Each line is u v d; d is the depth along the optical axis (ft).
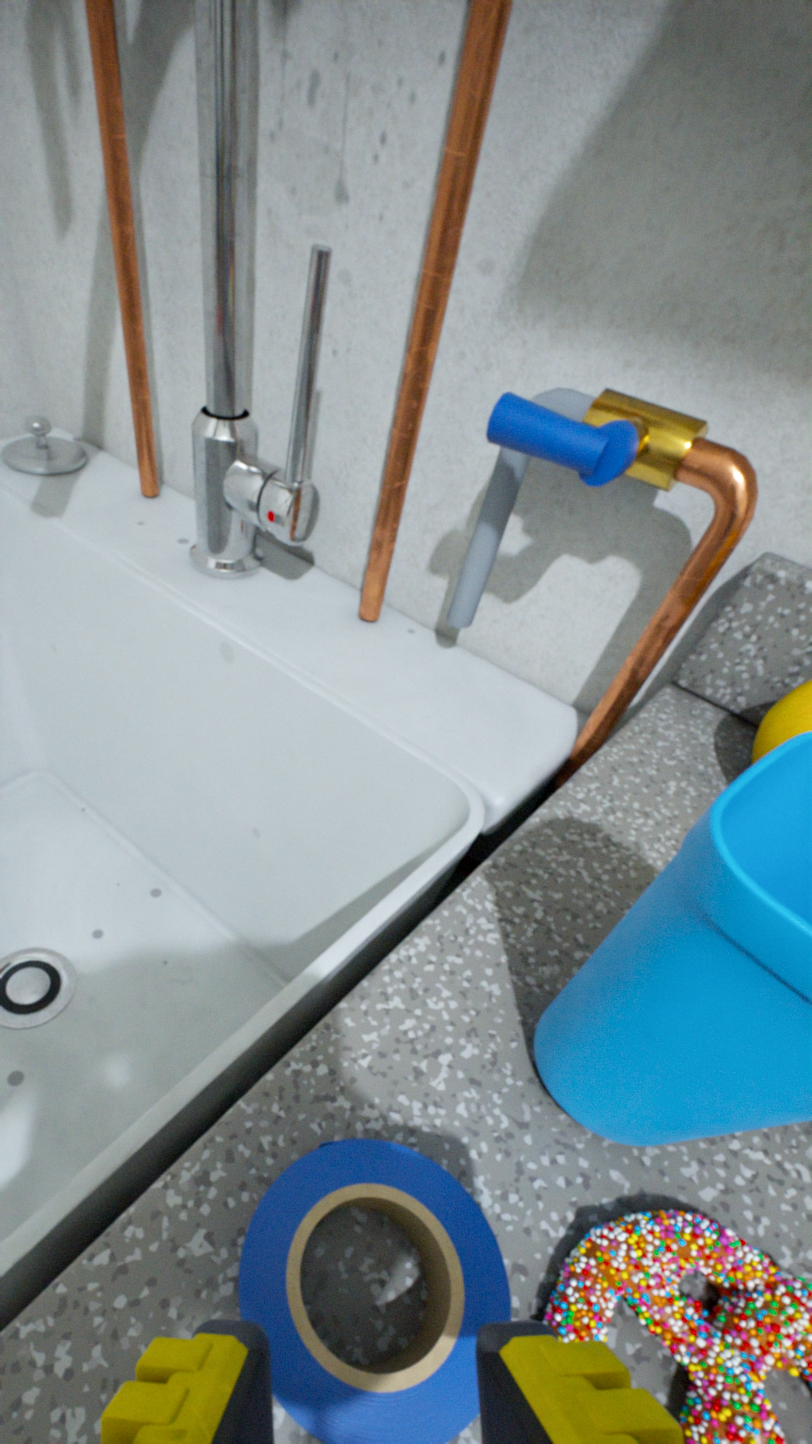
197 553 1.312
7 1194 1.519
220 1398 0.271
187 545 1.383
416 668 1.181
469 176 0.758
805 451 0.767
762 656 0.878
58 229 1.345
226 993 1.883
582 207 0.775
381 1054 0.583
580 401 0.810
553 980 0.646
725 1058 0.369
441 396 1.015
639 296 0.787
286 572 1.350
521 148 0.782
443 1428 0.379
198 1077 0.690
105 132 1.026
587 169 0.753
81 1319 0.447
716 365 0.776
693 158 0.693
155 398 1.438
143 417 1.359
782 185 0.662
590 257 0.797
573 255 0.807
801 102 0.625
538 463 0.976
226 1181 0.508
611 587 1.009
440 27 0.768
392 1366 0.418
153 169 1.123
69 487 1.499
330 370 1.117
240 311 0.998
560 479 0.968
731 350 0.760
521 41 0.729
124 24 1.014
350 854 1.322
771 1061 0.344
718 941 0.330
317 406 1.174
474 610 1.100
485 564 1.026
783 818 0.428
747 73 0.637
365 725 1.079
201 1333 0.319
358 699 1.111
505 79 0.756
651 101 0.689
